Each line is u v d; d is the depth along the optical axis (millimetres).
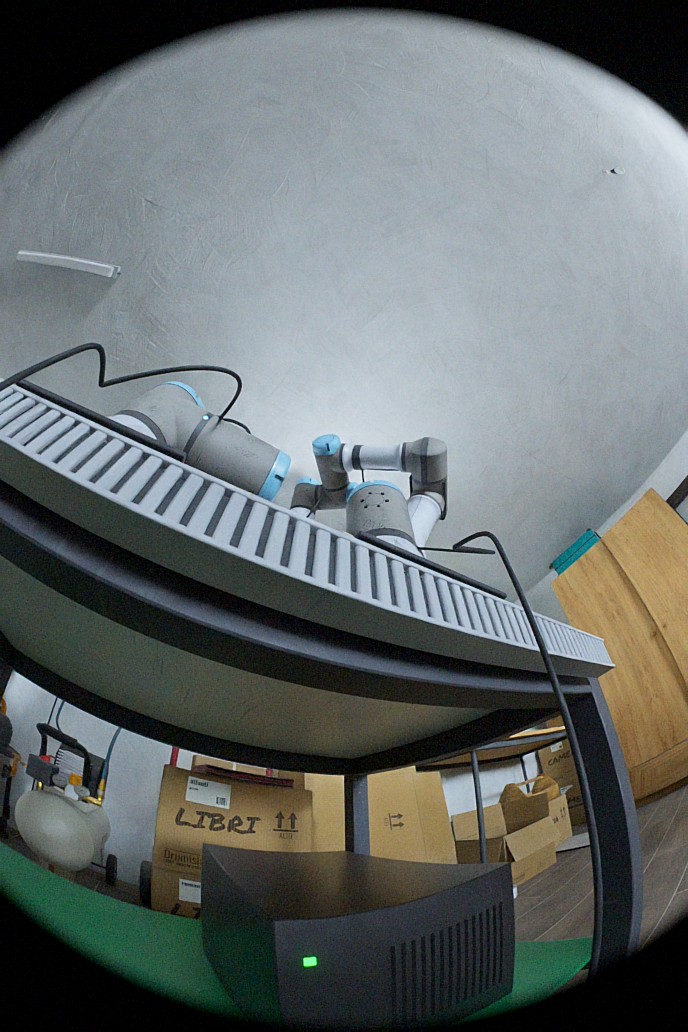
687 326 1217
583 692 277
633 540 1757
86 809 368
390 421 1947
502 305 1445
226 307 1428
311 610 155
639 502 1793
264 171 899
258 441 360
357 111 631
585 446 2031
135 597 126
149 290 1276
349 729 422
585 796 86
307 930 75
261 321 1505
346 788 599
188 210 990
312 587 143
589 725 267
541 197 929
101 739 776
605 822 163
